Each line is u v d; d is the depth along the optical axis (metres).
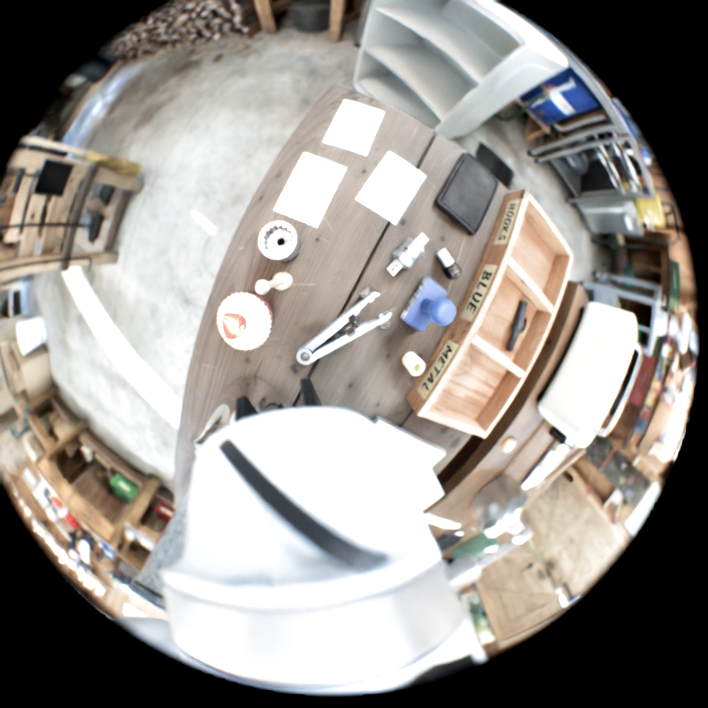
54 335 0.937
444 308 0.220
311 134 0.229
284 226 0.222
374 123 0.225
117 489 1.060
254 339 0.246
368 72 0.607
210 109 0.704
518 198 0.221
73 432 0.929
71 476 0.761
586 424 0.181
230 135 0.772
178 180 0.811
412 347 0.309
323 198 0.254
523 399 0.331
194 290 0.963
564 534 0.653
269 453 0.052
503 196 0.255
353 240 0.270
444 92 0.490
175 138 0.732
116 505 1.042
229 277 0.274
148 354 1.030
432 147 0.237
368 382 0.319
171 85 0.577
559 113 0.350
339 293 0.286
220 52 0.531
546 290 0.281
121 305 0.947
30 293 0.782
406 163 0.243
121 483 1.060
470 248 0.277
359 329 0.286
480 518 0.329
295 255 0.266
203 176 0.822
